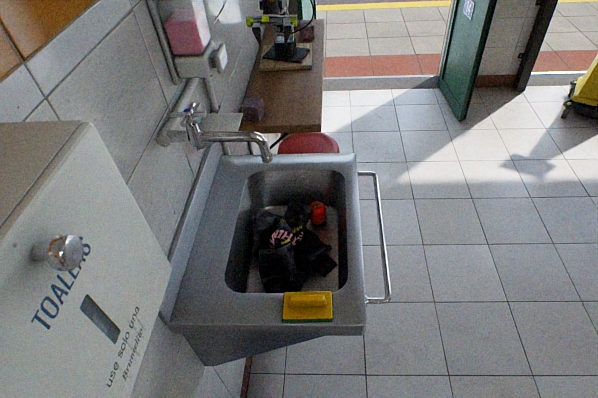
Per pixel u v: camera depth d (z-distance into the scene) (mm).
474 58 2341
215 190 1062
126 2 665
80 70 542
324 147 1835
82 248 299
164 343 798
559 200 2125
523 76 2825
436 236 1996
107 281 381
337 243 1081
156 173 775
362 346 1613
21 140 345
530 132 2560
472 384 1483
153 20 757
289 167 1113
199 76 844
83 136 349
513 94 2891
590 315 1651
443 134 2591
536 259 1865
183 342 896
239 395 1391
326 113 2832
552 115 2681
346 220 965
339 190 1119
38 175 309
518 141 2500
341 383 1513
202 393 1015
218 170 1120
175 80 849
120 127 645
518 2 2531
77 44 536
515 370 1511
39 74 465
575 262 1841
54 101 491
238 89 1439
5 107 416
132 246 430
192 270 880
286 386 1515
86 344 347
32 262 286
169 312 793
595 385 1454
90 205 356
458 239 1975
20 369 272
